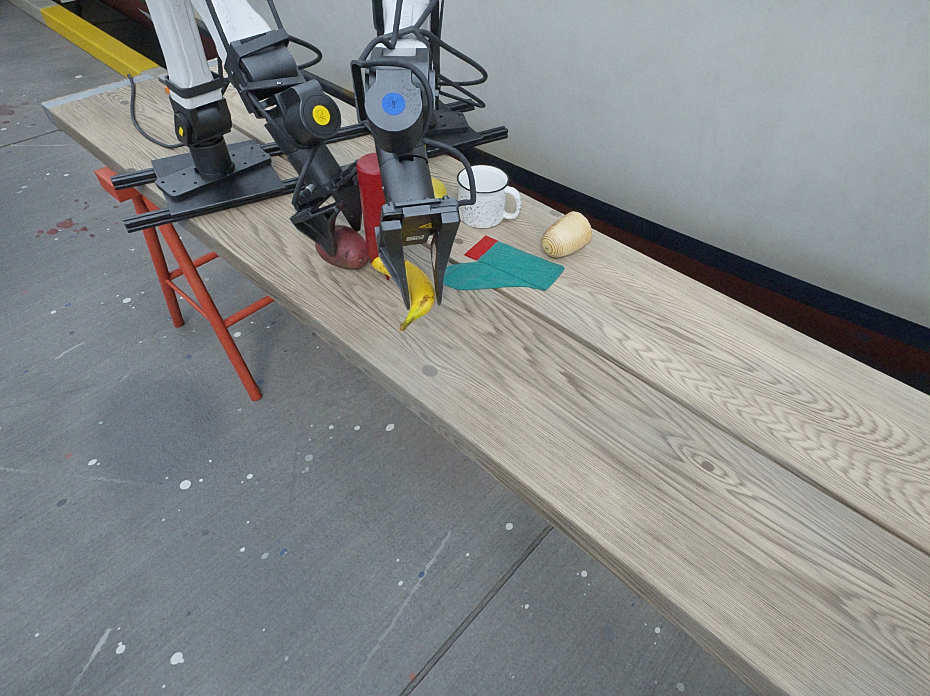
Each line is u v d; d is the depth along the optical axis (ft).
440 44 2.428
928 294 3.682
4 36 10.325
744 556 2.135
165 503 4.495
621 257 3.298
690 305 3.041
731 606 2.015
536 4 3.793
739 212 4.022
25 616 3.940
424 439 4.942
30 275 6.209
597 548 2.182
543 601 4.068
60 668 3.737
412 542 4.328
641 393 2.634
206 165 3.460
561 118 4.354
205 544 4.285
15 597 4.019
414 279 2.371
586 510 2.238
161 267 4.970
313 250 3.269
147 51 22.623
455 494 4.602
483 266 3.202
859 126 3.122
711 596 2.035
